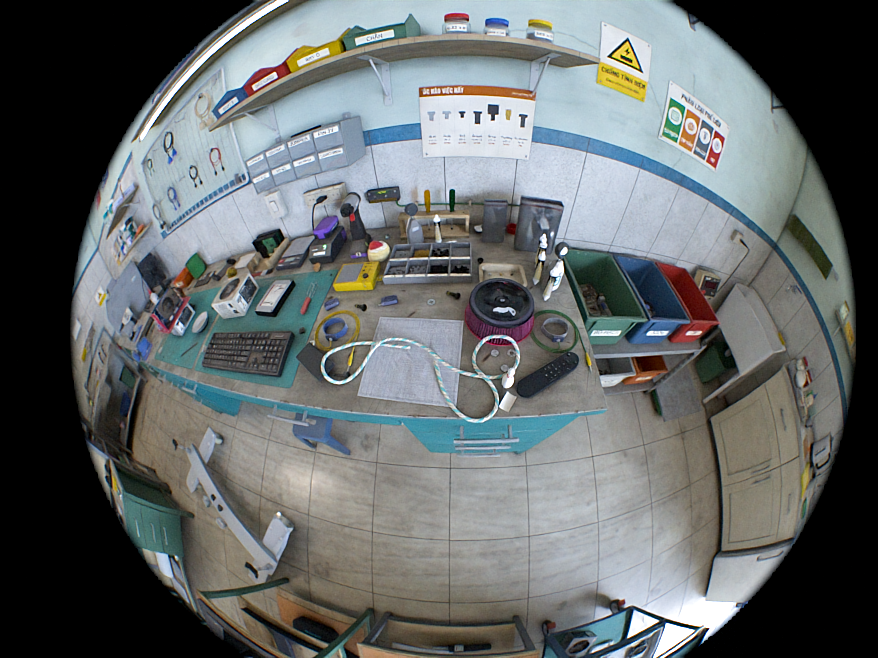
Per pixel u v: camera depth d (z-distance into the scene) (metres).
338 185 0.705
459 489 1.068
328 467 1.093
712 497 0.781
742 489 0.548
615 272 0.893
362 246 0.766
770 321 0.715
